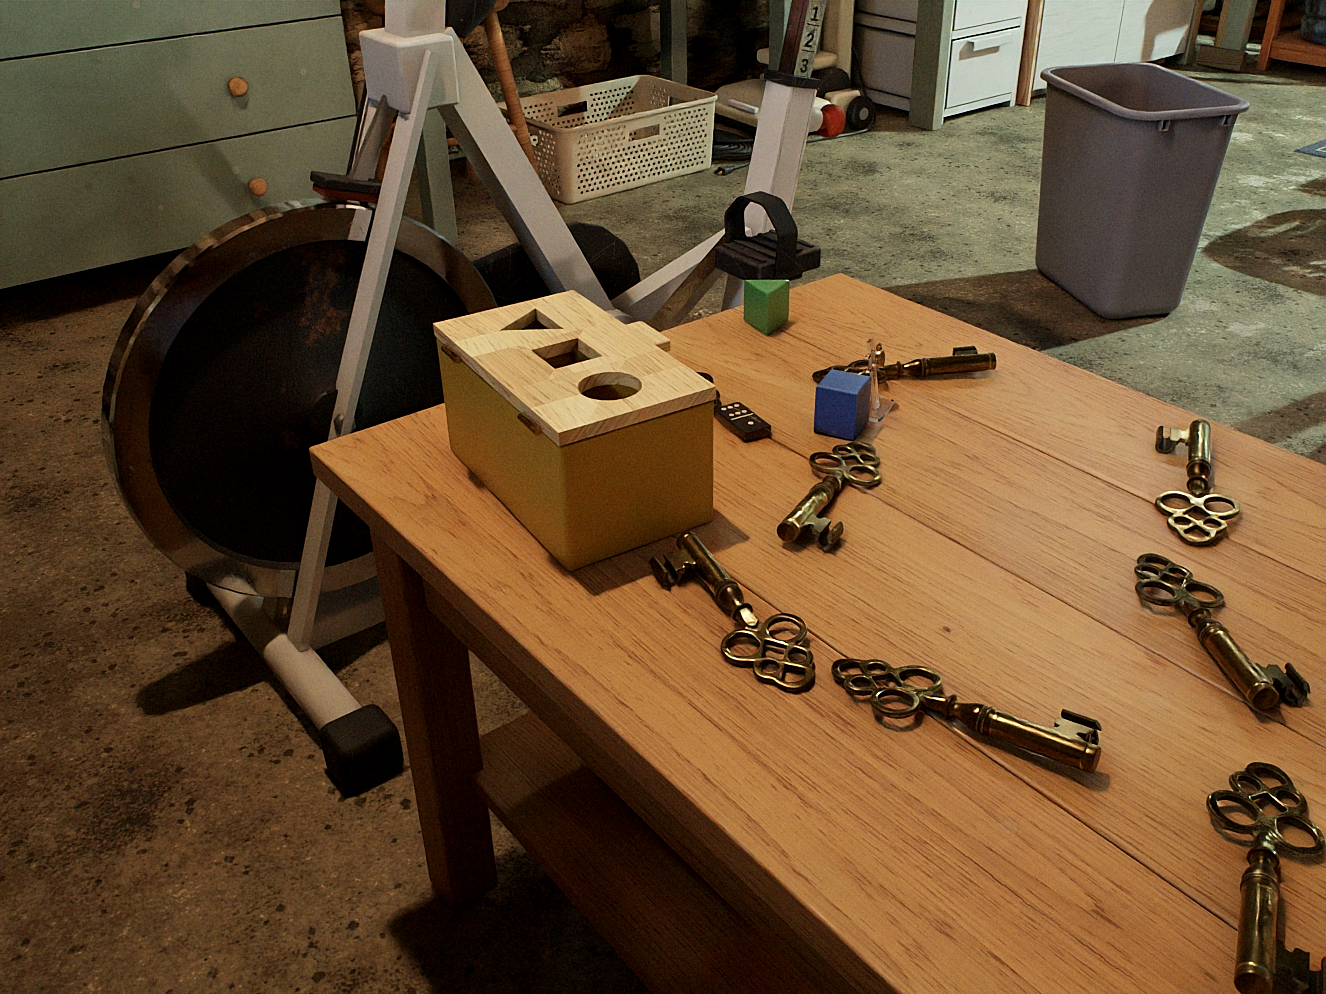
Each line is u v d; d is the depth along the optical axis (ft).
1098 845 1.876
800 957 2.139
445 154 8.231
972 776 2.004
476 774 3.457
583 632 2.344
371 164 4.005
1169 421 3.033
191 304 3.788
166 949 3.554
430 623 3.136
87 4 6.757
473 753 3.425
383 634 4.800
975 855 1.862
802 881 1.824
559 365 3.000
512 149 4.223
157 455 3.948
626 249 5.042
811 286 3.822
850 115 10.793
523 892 3.708
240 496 4.189
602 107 10.199
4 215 6.923
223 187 7.608
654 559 2.477
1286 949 1.662
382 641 4.762
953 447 2.938
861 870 1.840
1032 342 7.038
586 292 4.671
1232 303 7.476
